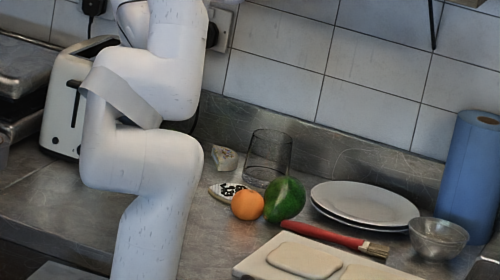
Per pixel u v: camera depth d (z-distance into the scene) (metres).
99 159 2.019
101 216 2.520
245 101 2.953
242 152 2.969
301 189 2.641
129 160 2.026
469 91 2.787
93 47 2.796
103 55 2.051
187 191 2.056
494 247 2.742
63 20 3.052
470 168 2.683
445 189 2.726
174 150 2.043
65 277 2.300
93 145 2.021
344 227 2.692
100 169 2.023
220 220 2.608
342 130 2.895
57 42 3.069
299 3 2.864
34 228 2.423
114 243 2.423
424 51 2.799
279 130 2.929
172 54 2.060
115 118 2.058
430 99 2.817
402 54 2.816
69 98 2.689
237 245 2.516
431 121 2.827
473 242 2.727
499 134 2.659
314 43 2.873
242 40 2.924
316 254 2.475
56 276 2.297
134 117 2.043
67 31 3.055
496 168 2.684
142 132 2.051
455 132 2.705
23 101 2.814
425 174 2.844
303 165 2.928
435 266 2.598
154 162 2.033
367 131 2.877
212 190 2.712
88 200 2.576
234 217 2.634
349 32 2.842
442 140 2.828
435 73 2.802
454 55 2.780
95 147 2.020
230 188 2.728
